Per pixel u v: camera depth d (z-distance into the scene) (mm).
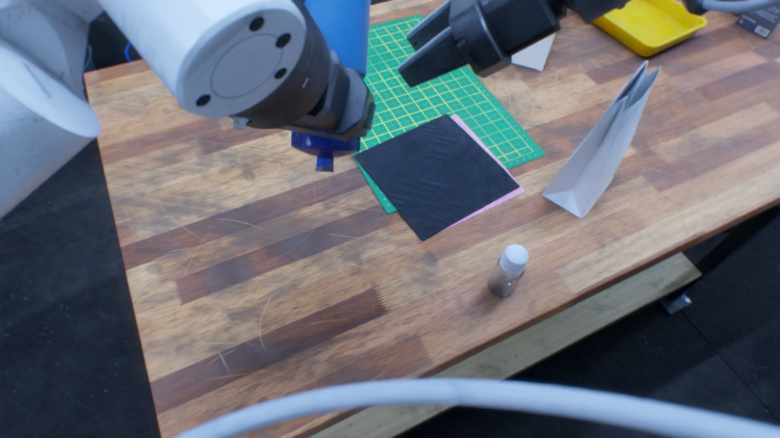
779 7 993
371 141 815
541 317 660
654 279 1417
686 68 971
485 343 626
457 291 662
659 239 727
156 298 638
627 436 1360
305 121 370
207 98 205
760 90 941
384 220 726
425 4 1065
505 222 733
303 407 120
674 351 1511
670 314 1573
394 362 602
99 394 1367
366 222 722
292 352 604
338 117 372
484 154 806
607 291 1388
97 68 2167
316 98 323
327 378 587
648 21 1058
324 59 314
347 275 670
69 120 218
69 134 212
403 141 815
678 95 922
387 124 840
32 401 1349
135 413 1342
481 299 657
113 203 723
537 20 340
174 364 589
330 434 1138
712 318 1582
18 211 1710
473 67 353
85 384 1381
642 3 1099
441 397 111
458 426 1357
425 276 674
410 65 391
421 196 749
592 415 98
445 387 111
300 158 790
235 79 209
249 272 666
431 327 631
